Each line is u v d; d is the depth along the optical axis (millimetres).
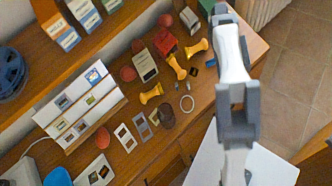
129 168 968
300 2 1989
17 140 1106
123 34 1098
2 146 1072
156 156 986
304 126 1686
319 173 962
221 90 509
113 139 1019
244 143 572
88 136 1036
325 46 1836
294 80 1796
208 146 915
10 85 670
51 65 717
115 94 1029
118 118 1046
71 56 715
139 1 736
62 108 947
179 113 1004
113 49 1119
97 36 722
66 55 719
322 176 955
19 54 714
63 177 1000
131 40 1158
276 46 1904
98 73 957
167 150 1003
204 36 1100
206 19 1115
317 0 1966
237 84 522
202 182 879
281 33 1931
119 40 1106
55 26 645
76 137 1022
